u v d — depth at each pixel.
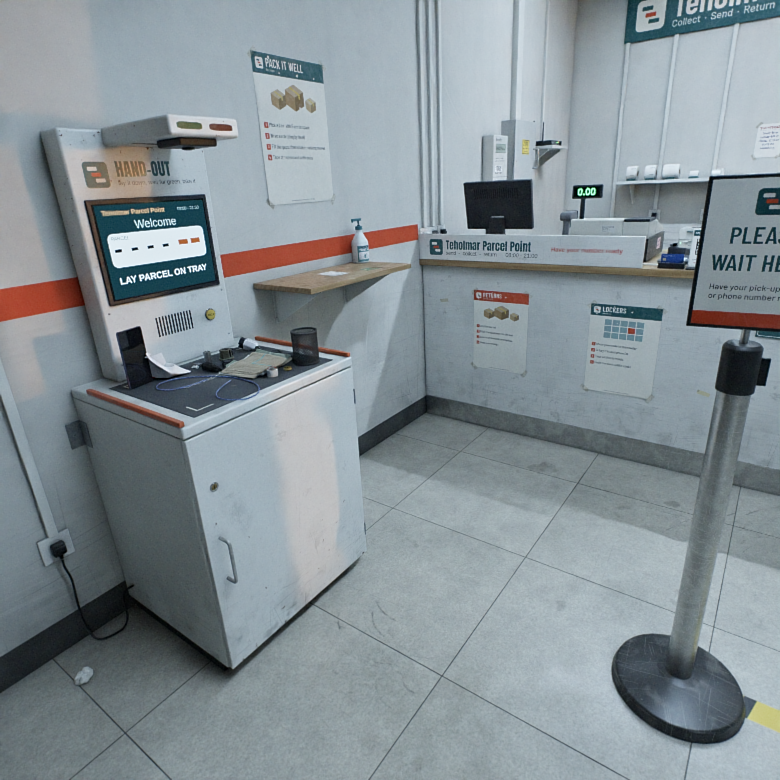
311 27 1.988
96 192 1.388
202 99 1.685
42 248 1.394
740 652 1.510
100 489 1.621
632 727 1.321
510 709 1.381
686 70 3.739
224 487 1.335
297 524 1.588
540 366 2.663
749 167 3.706
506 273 2.611
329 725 1.364
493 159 3.182
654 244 2.428
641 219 2.313
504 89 3.295
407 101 2.533
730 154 3.745
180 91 1.622
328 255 2.275
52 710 1.443
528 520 2.141
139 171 1.469
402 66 2.458
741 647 1.526
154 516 1.448
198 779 1.254
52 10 1.321
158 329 1.595
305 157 2.073
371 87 2.312
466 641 1.592
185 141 1.280
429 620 1.676
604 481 2.385
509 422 2.873
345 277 1.996
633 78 3.937
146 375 1.500
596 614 1.666
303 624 1.685
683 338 2.238
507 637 1.599
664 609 1.672
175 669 1.548
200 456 1.260
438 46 2.636
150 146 1.460
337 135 2.195
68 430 1.523
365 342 2.594
